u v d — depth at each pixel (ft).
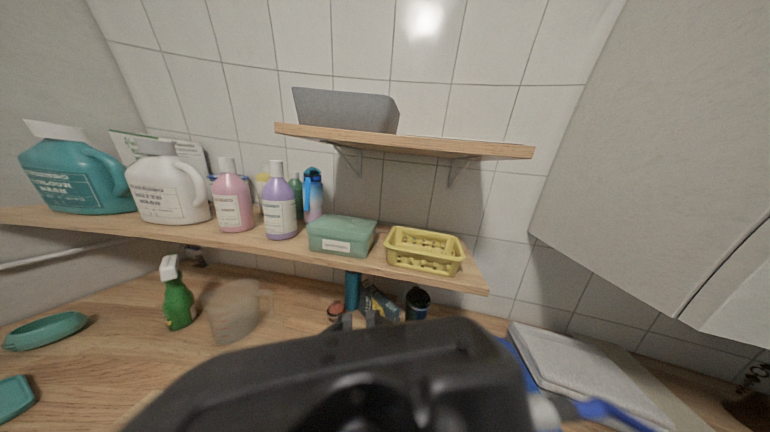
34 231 2.035
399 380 0.291
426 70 1.822
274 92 2.105
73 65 2.102
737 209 0.894
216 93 2.212
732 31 1.037
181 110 2.336
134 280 2.539
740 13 1.037
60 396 1.552
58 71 2.048
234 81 2.142
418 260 1.380
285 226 1.633
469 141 1.058
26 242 2.020
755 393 1.893
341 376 0.272
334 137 1.167
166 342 1.837
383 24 1.781
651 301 1.069
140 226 1.694
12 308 2.049
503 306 2.416
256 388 0.314
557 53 1.661
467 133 1.917
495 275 2.312
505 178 1.982
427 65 1.810
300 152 2.254
